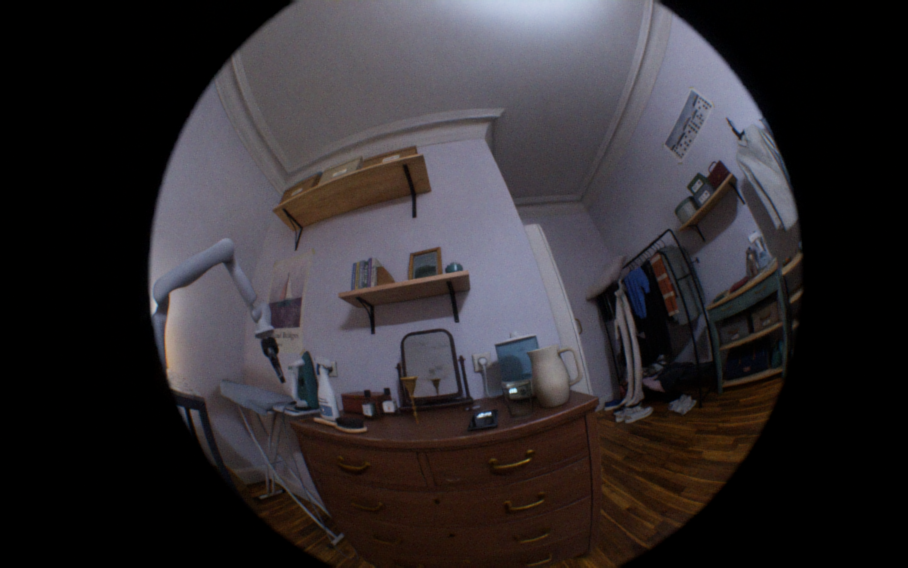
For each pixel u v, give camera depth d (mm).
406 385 503
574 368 824
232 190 677
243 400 314
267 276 1014
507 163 2099
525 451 338
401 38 672
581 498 246
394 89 1089
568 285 2394
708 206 782
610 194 2276
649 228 1733
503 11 537
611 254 2549
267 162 1044
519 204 2759
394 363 832
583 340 2101
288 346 819
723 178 533
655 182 1455
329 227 1173
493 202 1223
